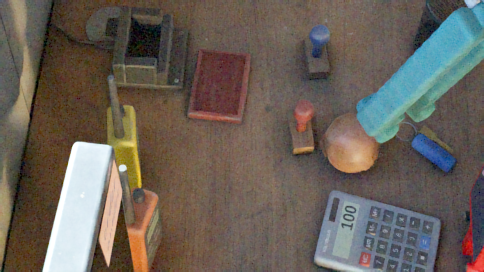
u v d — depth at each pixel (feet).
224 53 4.341
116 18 4.468
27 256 3.847
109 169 2.577
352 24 4.501
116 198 2.702
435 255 3.861
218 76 4.274
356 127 3.916
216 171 4.074
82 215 2.493
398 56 4.412
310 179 4.067
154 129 4.172
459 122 4.236
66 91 4.261
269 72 4.345
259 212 3.979
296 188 4.042
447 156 4.065
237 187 4.037
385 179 4.077
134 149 3.719
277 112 4.235
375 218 3.912
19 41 3.938
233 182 4.049
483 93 4.320
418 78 3.090
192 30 4.455
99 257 2.542
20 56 3.971
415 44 4.410
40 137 4.135
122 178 3.223
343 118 3.964
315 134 4.182
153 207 3.561
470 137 4.197
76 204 2.509
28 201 3.974
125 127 3.719
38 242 3.880
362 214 3.924
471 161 4.135
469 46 2.806
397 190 4.051
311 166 4.099
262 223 3.954
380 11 4.546
